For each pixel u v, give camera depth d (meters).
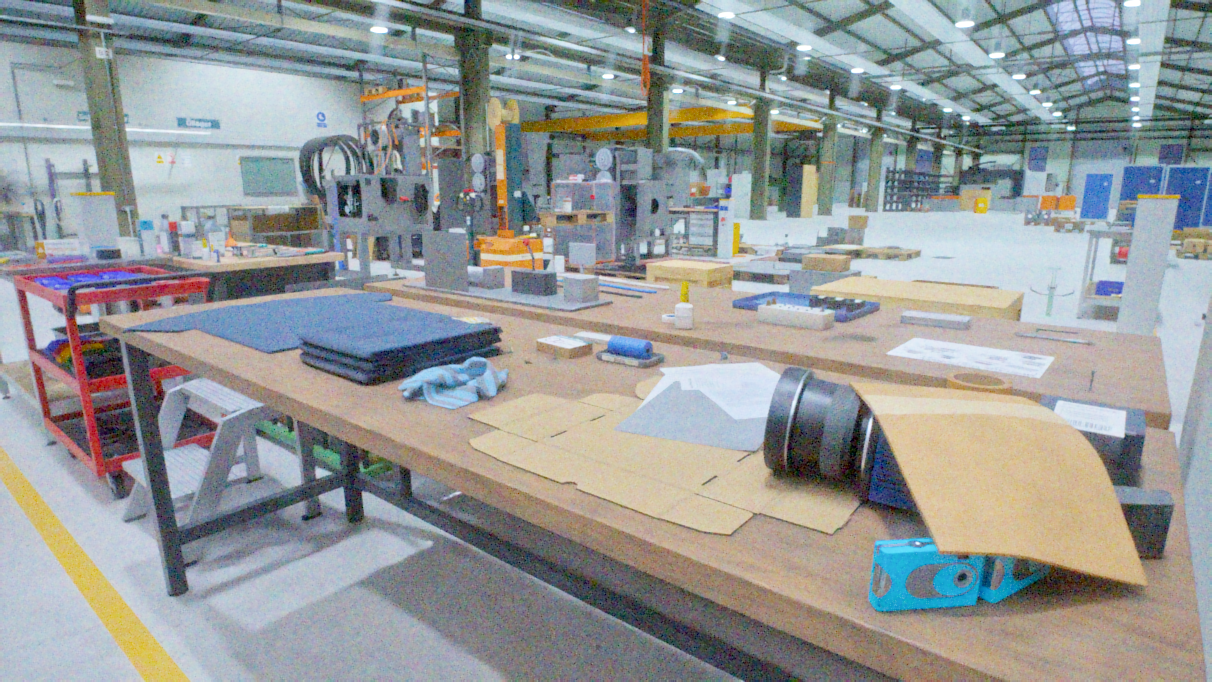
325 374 1.275
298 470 2.987
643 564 0.686
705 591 0.641
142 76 13.384
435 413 1.055
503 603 2.033
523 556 1.911
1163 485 0.794
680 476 0.819
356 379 1.210
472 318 1.778
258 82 15.191
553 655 1.804
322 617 1.956
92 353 2.834
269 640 1.850
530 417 1.031
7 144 11.873
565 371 1.301
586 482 0.802
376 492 2.377
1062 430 0.680
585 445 0.918
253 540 2.384
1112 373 1.292
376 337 1.347
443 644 1.845
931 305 3.381
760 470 0.837
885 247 13.014
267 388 1.193
